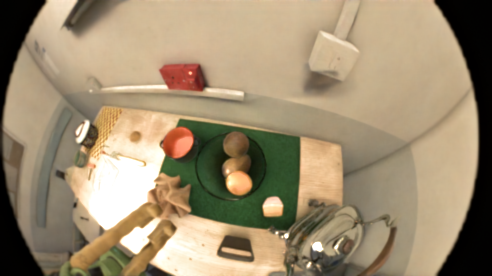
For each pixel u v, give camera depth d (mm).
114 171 437
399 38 81
